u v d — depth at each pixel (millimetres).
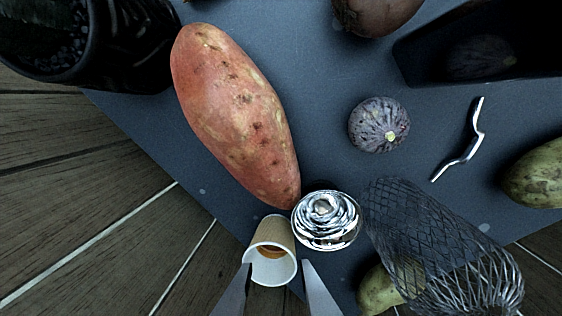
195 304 250
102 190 249
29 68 145
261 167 168
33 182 203
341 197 198
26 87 256
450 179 232
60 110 272
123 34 145
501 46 100
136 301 207
